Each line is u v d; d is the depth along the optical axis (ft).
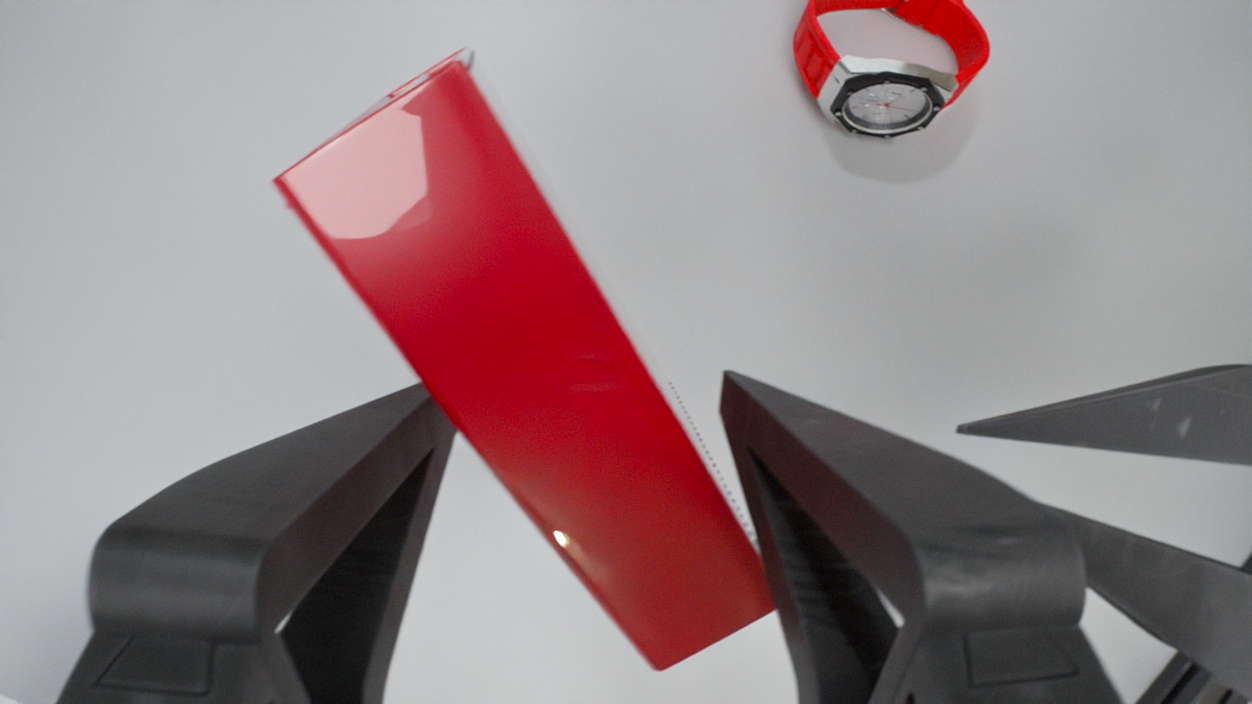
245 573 0.226
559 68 1.053
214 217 1.038
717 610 0.448
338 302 1.039
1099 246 1.063
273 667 0.237
